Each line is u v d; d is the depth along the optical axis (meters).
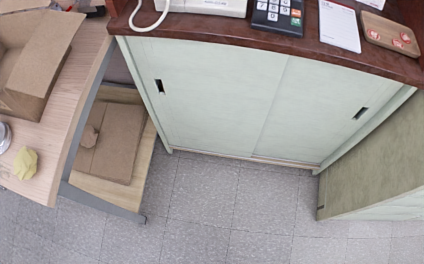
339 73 0.607
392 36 0.524
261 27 0.499
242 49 0.576
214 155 1.349
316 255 1.143
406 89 0.563
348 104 0.721
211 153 1.240
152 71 0.710
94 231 1.177
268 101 0.757
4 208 1.179
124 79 1.350
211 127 0.988
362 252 1.134
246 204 1.252
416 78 0.481
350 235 1.176
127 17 0.529
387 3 0.586
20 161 0.400
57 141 0.467
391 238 1.151
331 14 0.534
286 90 0.722
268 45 0.508
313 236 1.183
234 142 1.086
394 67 0.489
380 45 0.504
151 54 0.641
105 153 1.128
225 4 0.504
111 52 0.725
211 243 1.176
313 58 0.515
